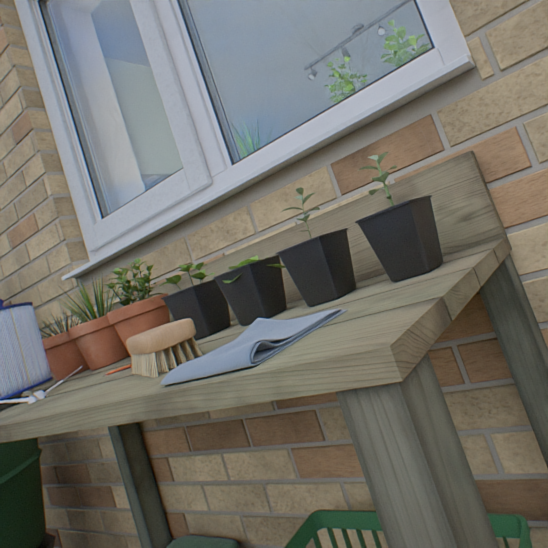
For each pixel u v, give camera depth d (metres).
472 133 0.625
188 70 0.984
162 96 1.013
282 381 0.287
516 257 0.609
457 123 0.635
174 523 1.080
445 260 0.573
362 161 0.721
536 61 0.575
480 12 0.604
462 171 0.613
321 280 0.577
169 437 1.060
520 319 0.557
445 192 0.628
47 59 1.275
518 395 0.623
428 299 0.342
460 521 0.249
